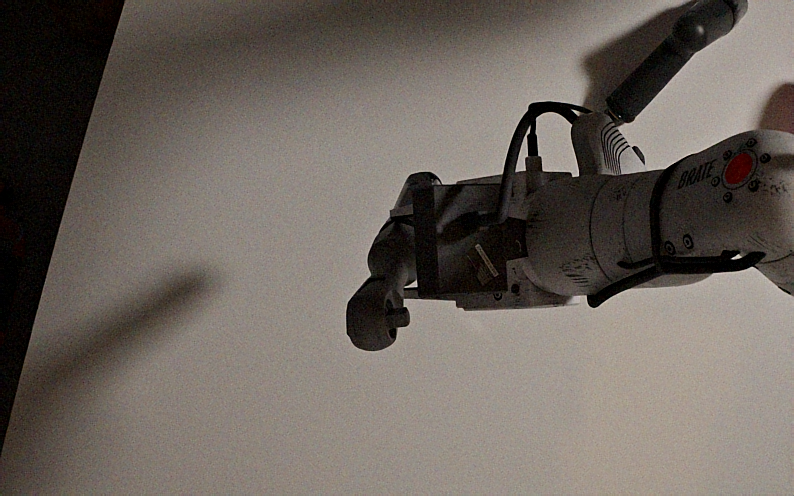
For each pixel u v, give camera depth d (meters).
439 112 1.253
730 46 1.282
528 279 0.806
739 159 0.650
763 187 0.633
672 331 1.240
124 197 1.222
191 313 1.212
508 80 1.262
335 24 1.258
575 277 0.769
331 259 1.227
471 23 1.267
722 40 1.282
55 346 1.200
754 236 0.641
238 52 1.248
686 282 0.729
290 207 1.231
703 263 0.674
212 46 1.247
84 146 1.226
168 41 1.245
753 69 1.281
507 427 1.218
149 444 1.194
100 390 1.197
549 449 1.218
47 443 1.187
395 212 0.937
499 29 1.268
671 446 1.225
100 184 1.222
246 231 1.226
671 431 1.227
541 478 1.213
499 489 1.210
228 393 1.205
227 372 1.207
